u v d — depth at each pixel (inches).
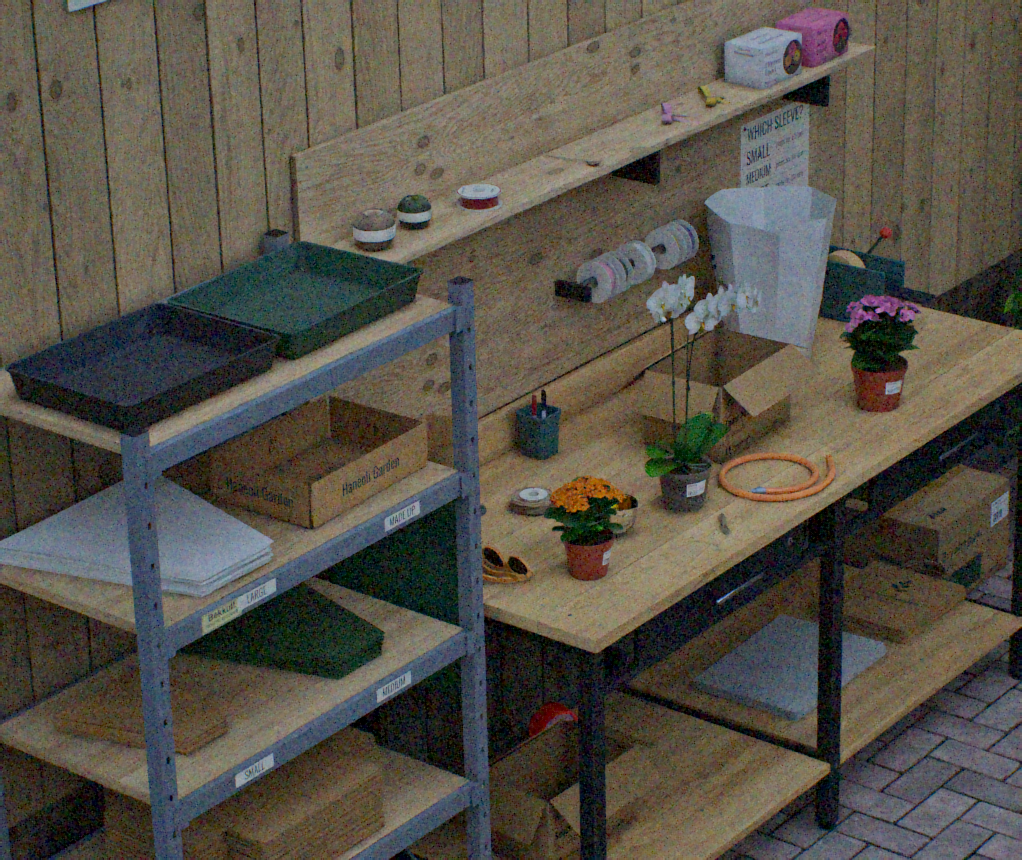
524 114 252.99
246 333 209.69
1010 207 329.24
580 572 237.03
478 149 249.02
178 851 207.55
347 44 233.78
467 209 243.33
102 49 212.58
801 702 274.86
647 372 258.40
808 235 268.73
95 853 226.66
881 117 302.33
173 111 219.91
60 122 210.91
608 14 260.68
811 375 261.39
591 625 230.22
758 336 273.71
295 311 218.55
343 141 234.91
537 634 234.34
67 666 224.58
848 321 287.02
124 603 205.60
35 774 224.49
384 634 229.61
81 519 214.88
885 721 273.19
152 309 214.07
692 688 279.82
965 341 282.15
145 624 199.91
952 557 306.73
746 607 294.90
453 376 222.09
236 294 220.53
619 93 263.40
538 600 234.34
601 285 261.16
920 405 268.32
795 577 300.75
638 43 263.95
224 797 210.49
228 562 207.80
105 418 199.38
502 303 256.72
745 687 277.72
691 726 273.16
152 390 205.23
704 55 272.74
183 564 207.71
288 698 220.52
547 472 256.72
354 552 215.91
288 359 210.29
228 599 205.97
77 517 215.22
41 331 214.24
